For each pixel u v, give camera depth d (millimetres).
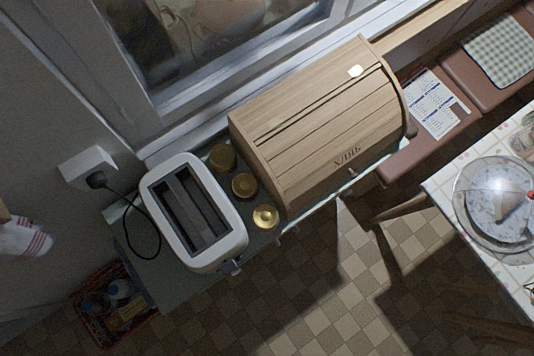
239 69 856
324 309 1706
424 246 1797
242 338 1662
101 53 543
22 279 1089
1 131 518
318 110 855
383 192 1864
